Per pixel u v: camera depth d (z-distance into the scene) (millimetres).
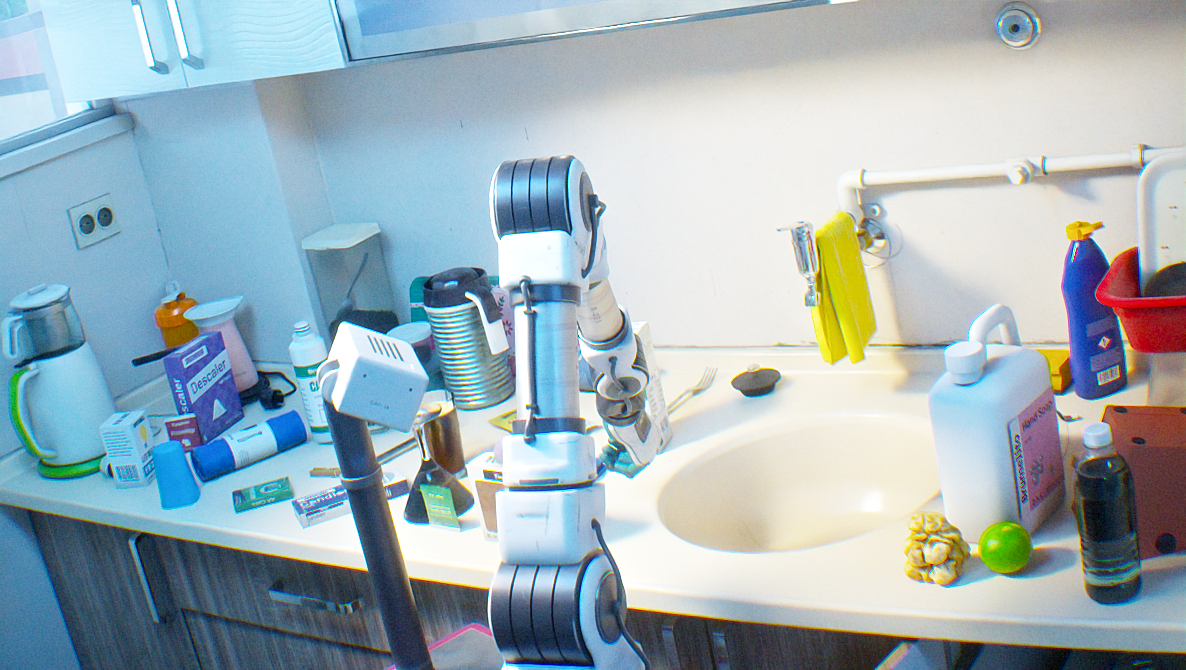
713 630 1874
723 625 1838
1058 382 2069
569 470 1520
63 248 2966
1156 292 1916
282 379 2998
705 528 2184
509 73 2674
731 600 1765
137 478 2592
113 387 3013
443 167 2812
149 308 3113
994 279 2208
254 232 2982
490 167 2746
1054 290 2152
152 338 3108
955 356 1704
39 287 2755
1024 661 1885
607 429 1990
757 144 2408
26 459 2803
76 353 2730
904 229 2283
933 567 1666
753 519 2222
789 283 2425
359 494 1735
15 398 2651
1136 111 2026
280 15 2596
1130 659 1683
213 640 2532
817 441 2237
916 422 2128
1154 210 1976
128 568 2636
